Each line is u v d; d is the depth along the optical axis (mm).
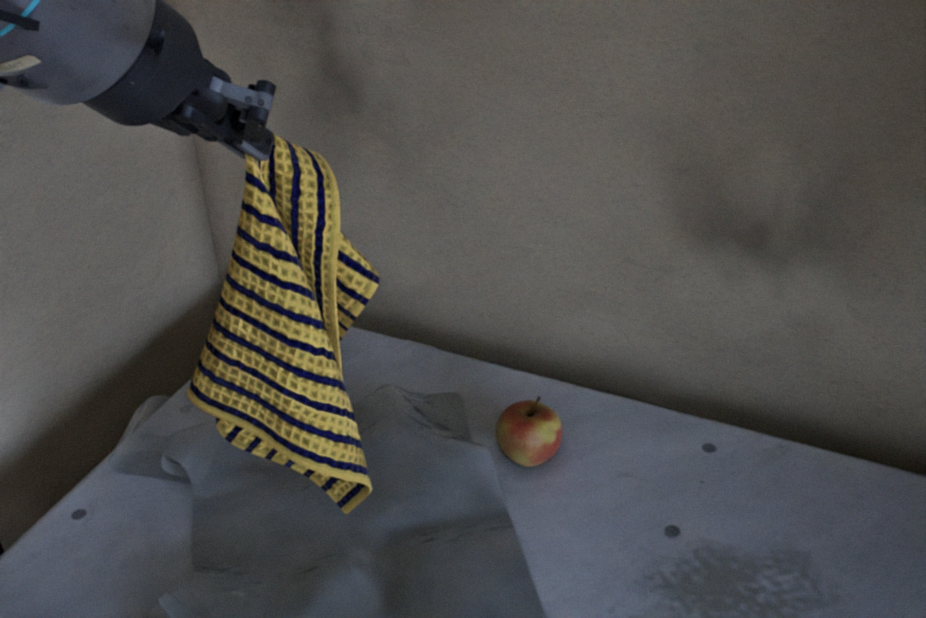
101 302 1186
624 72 983
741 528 917
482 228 1150
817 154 944
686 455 995
